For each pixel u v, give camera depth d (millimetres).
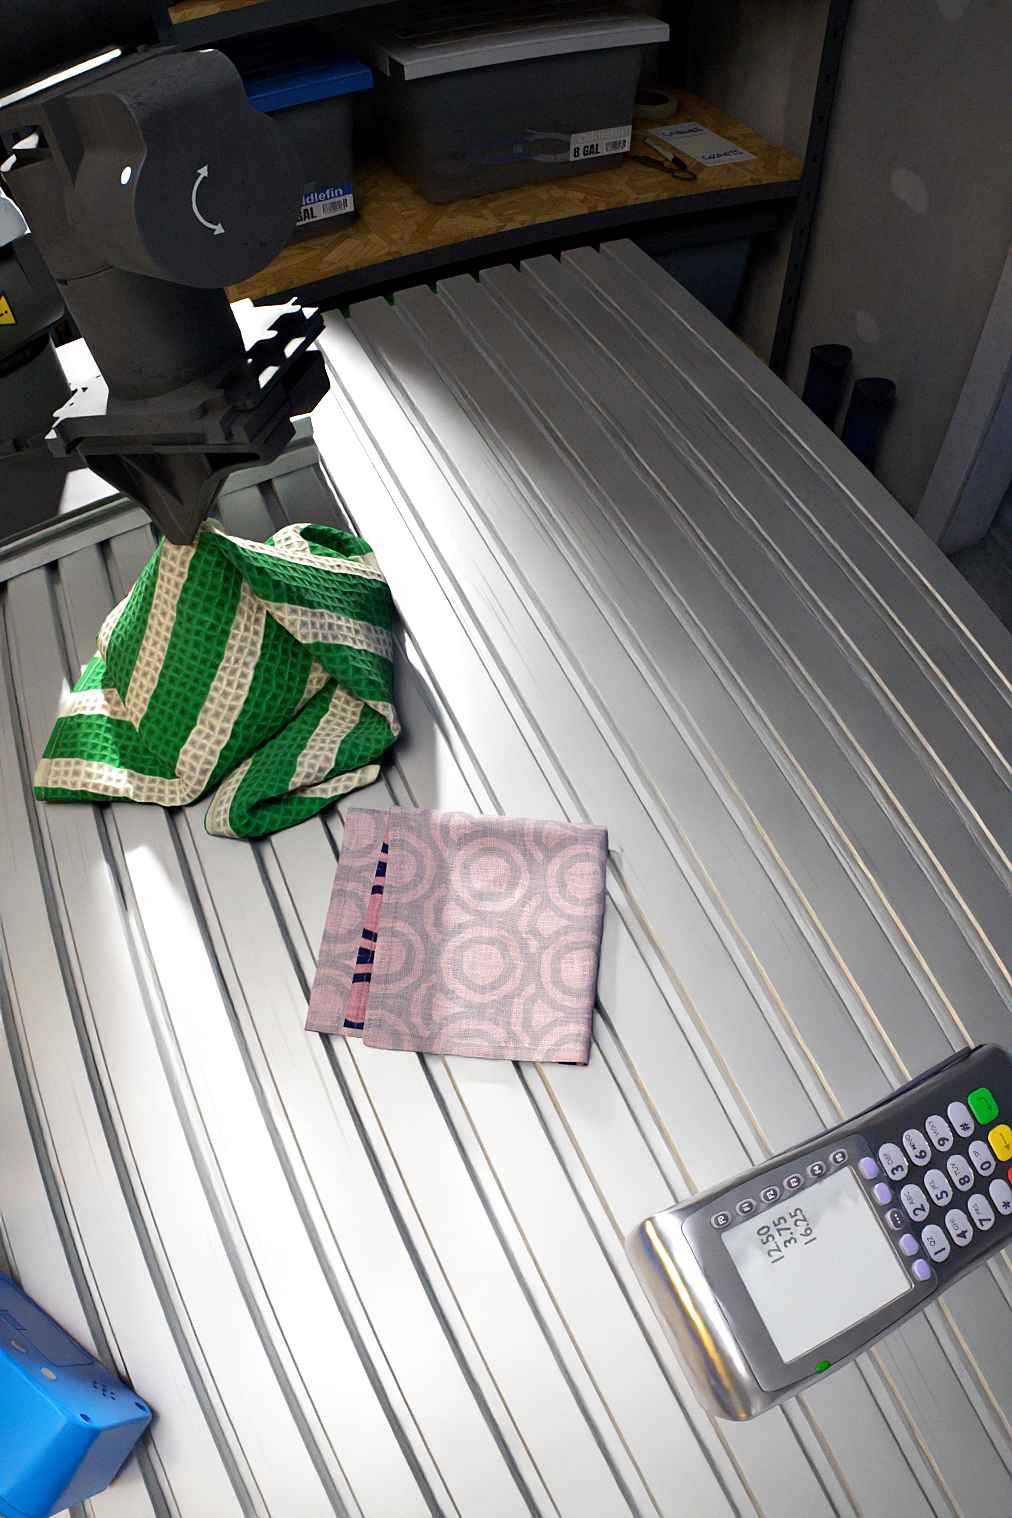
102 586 578
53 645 556
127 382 338
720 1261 328
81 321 320
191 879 487
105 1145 406
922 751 502
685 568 565
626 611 549
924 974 436
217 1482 326
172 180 233
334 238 1307
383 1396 353
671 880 464
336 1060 437
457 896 460
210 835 486
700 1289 323
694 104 1567
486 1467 330
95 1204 391
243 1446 335
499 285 728
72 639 573
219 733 479
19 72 242
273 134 245
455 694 524
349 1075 434
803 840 472
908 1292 320
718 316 1694
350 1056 428
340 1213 390
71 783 485
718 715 511
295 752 487
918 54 1142
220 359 345
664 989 449
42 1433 274
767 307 1822
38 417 557
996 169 1128
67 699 523
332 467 621
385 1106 414
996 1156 358
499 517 591
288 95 1071
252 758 497
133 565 585
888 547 578
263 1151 404
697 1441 331
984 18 1022
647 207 1369
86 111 230
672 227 1481
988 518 1636
